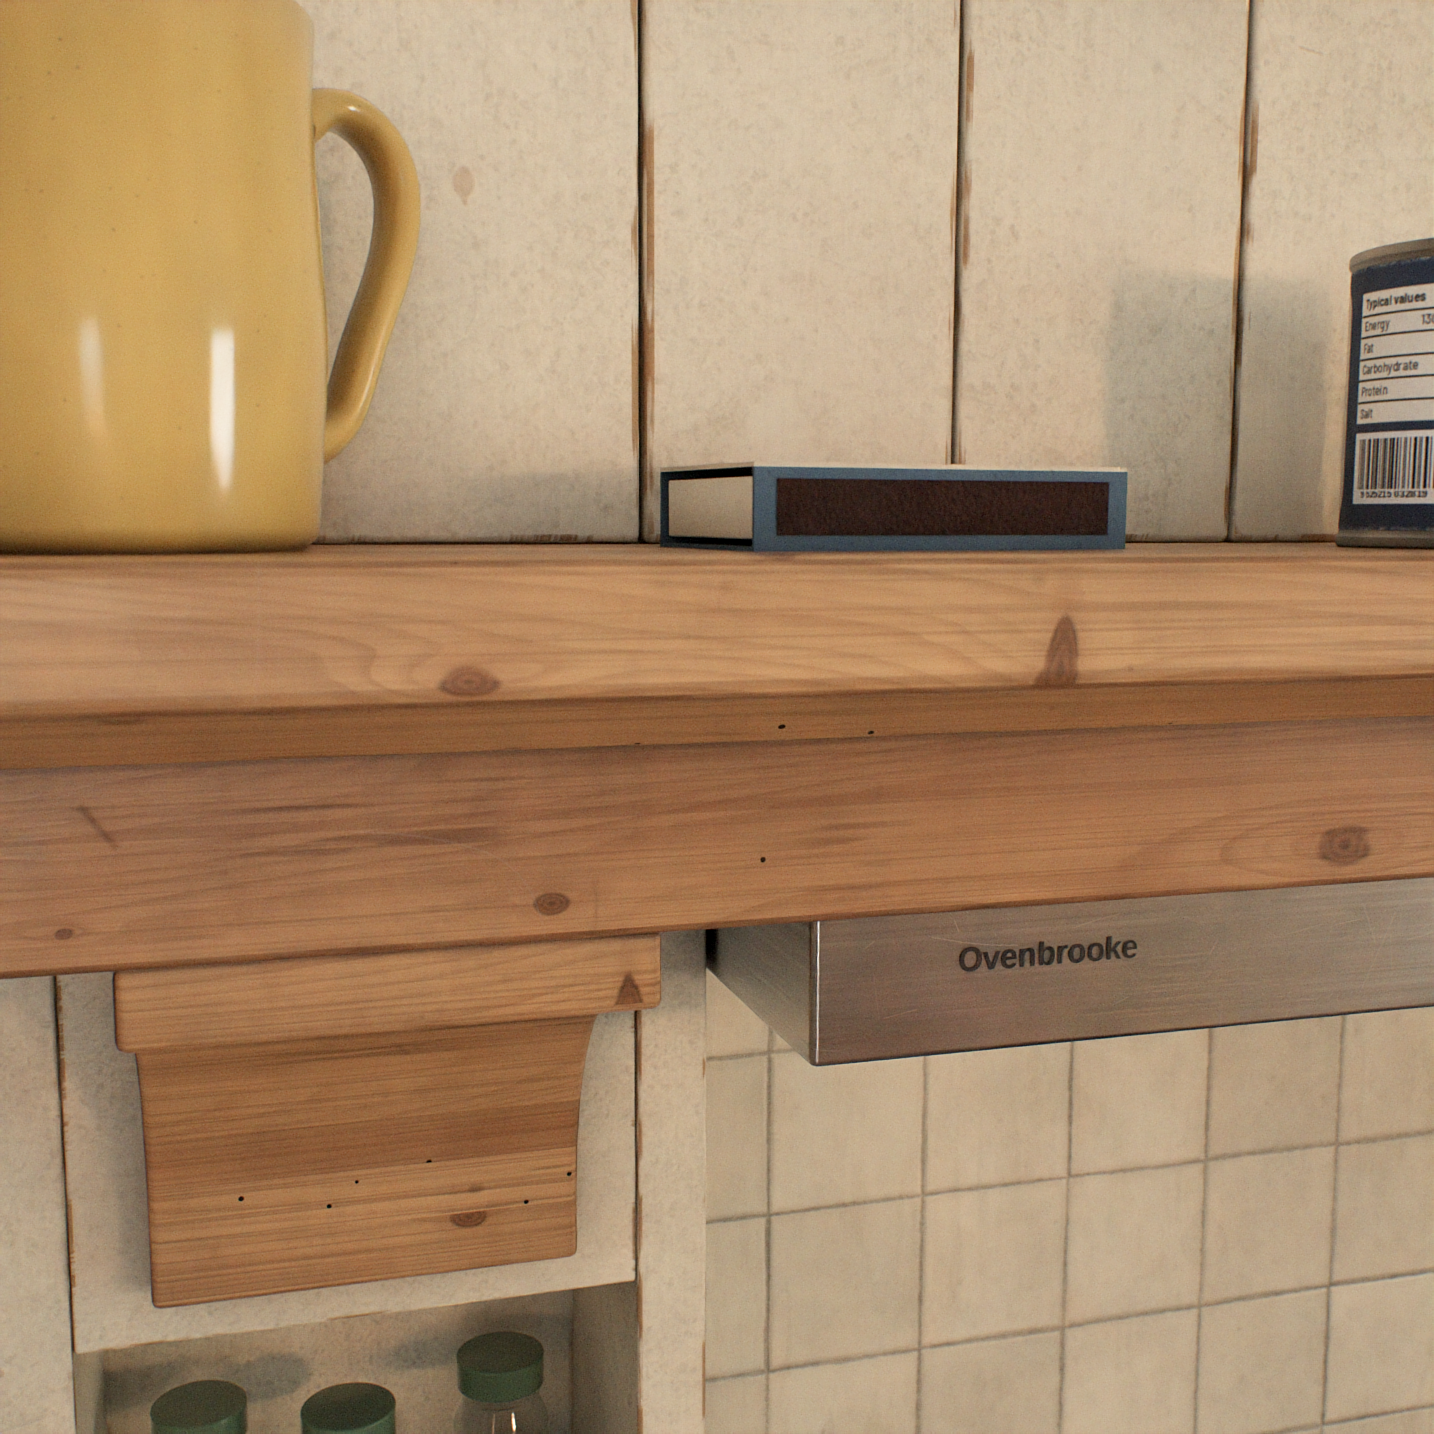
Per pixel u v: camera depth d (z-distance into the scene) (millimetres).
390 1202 632
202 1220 612
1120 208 543
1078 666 397
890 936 574
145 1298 635
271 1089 594
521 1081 625
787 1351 1042
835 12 508
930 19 517
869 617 380
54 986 612
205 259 358
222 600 339
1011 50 526
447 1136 630
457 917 488
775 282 513
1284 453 572
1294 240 563
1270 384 567
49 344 347
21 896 453
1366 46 562
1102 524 447
